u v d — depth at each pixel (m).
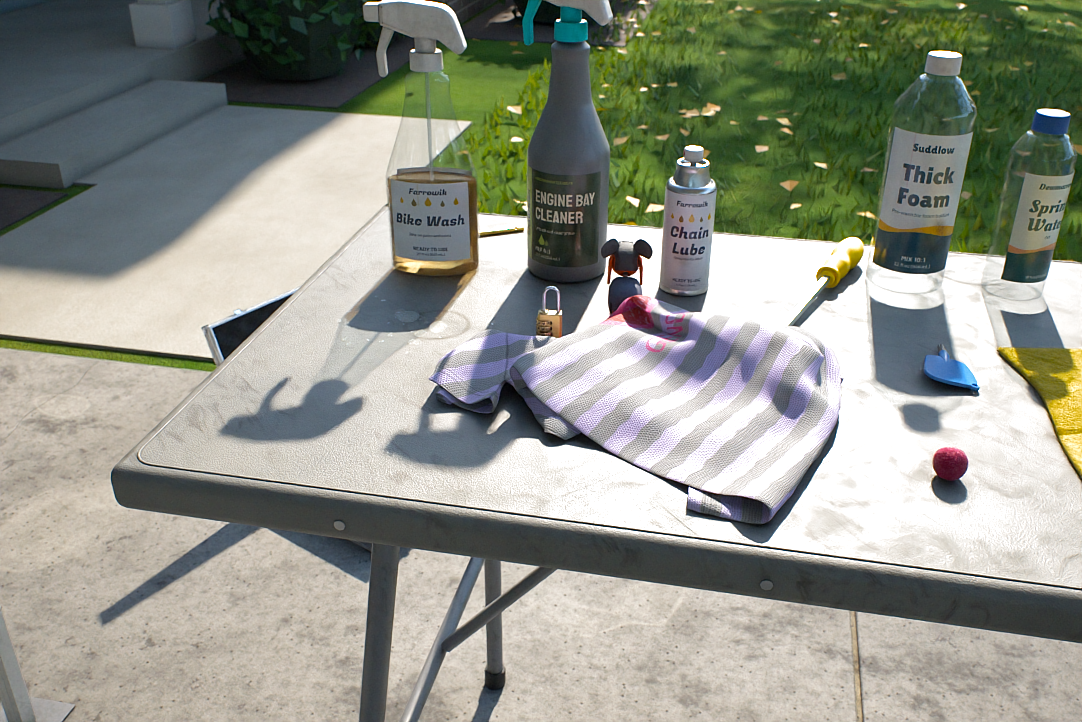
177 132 4.203
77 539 1.895
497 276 1.114
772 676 1.614
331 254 3.084
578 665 1.631
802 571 0.699
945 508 0.752
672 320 0.925
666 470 0.786
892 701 1.572
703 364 0.898
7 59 4.616
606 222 1.096
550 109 1.035
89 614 1.721
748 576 0.708
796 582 0.702
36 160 3.589
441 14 0.993
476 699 1.566
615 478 0.781
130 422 2.254
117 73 4.402
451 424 0.847
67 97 4.100
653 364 0.901
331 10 4.720
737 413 0.841
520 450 0.814
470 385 0.880
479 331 0.997
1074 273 1.138
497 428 0.842
